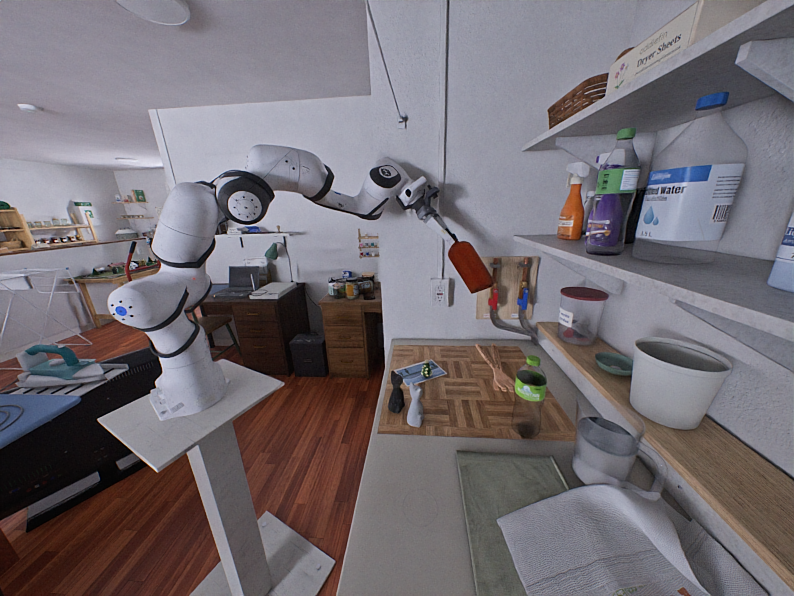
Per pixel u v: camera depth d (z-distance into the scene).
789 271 0.331
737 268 0.450
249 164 0.656
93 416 1.493
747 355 0.539
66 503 1.454
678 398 0.550
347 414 2.008
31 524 1.364
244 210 0.619
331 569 1.149
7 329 2.978
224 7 1.256
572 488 0.542
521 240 0.934
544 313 1.103
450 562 0.437
